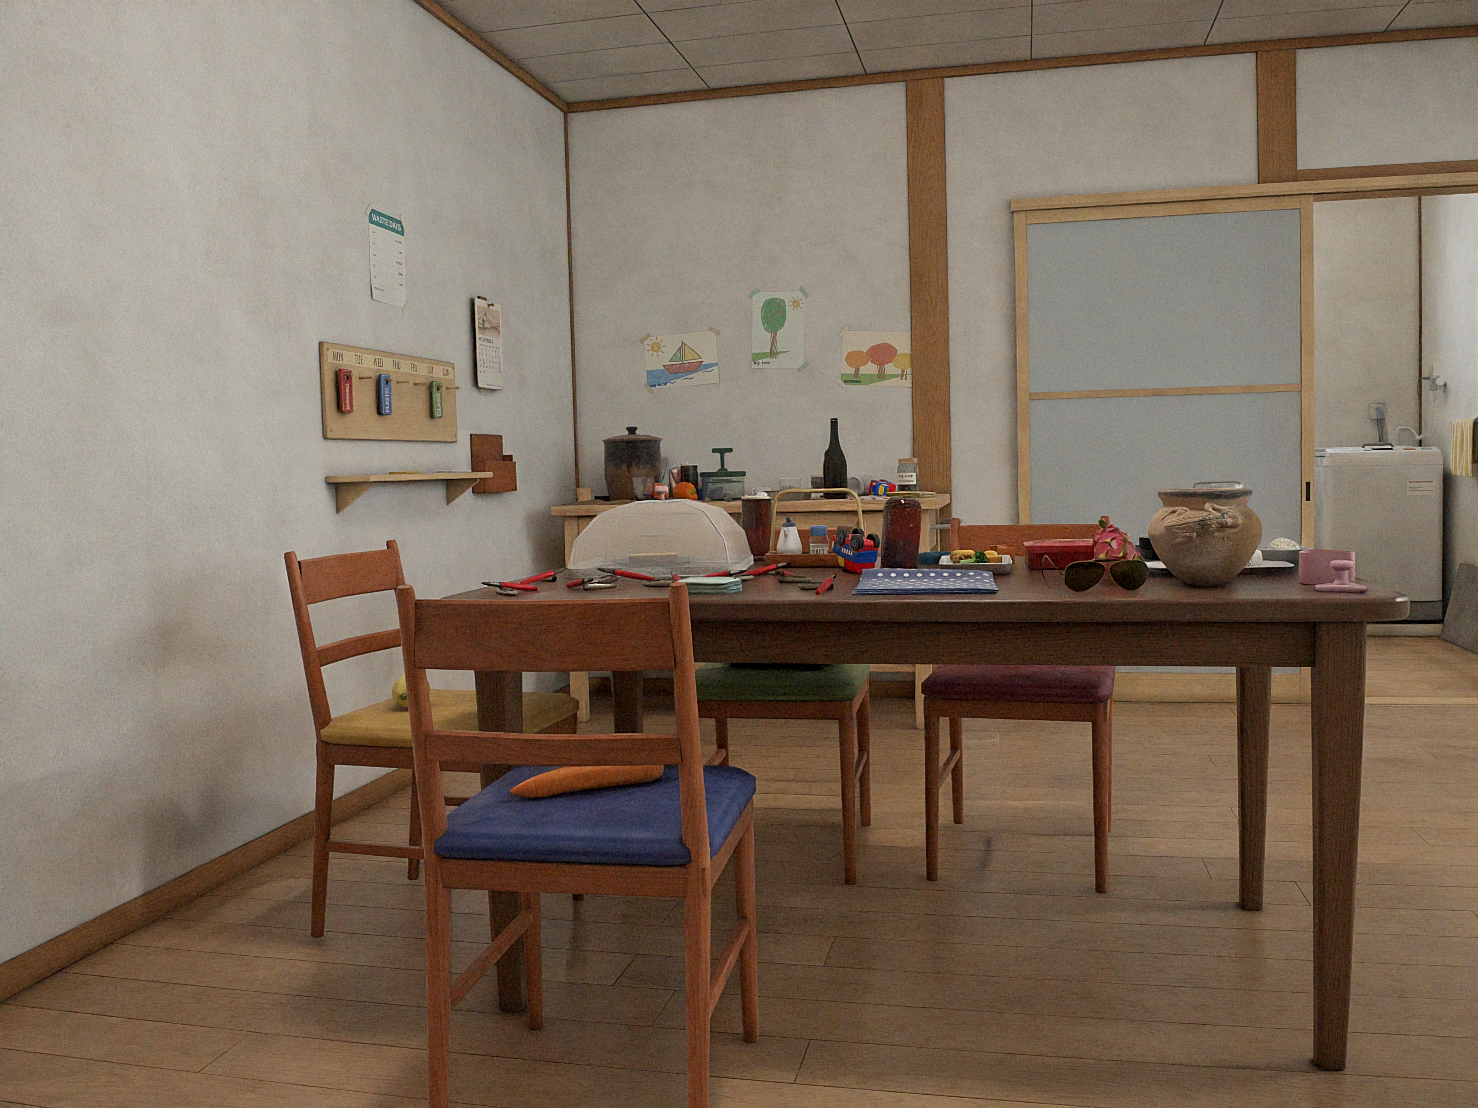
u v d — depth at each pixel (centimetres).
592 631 161.2
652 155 519.7
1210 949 240.5
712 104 512.5
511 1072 199.0
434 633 166.1
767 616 199.3
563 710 267.6
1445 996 214.8
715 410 521.5
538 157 497.8
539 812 178.4
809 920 263.5
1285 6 425.4
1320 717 186.5
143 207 271.0
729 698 286.2
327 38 344.7
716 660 209.8
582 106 523.0
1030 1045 203.4
